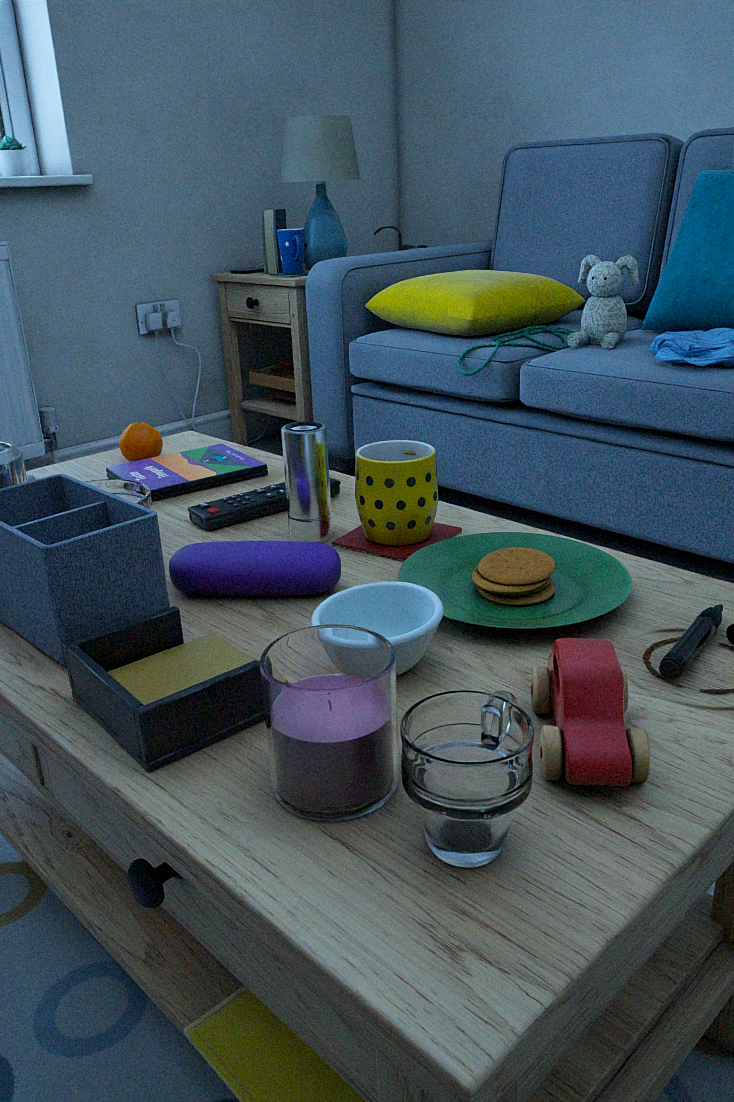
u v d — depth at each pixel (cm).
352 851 49.4
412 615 70.0
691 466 175.4
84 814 71.6
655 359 182.4
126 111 245.0
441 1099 38.1
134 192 252.6
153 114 250.7
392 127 313.9
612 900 45.4
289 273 254.4
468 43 284.9
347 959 42.6
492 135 288.6
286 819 52.2
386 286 239.8
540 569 76.1
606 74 255.8
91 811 70.2
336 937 43.9
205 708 58.1
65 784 72.8
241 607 78.7
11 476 82.4
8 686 67.5
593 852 48.6
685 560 196.0
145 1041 89.5
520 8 268.6
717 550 176.7
